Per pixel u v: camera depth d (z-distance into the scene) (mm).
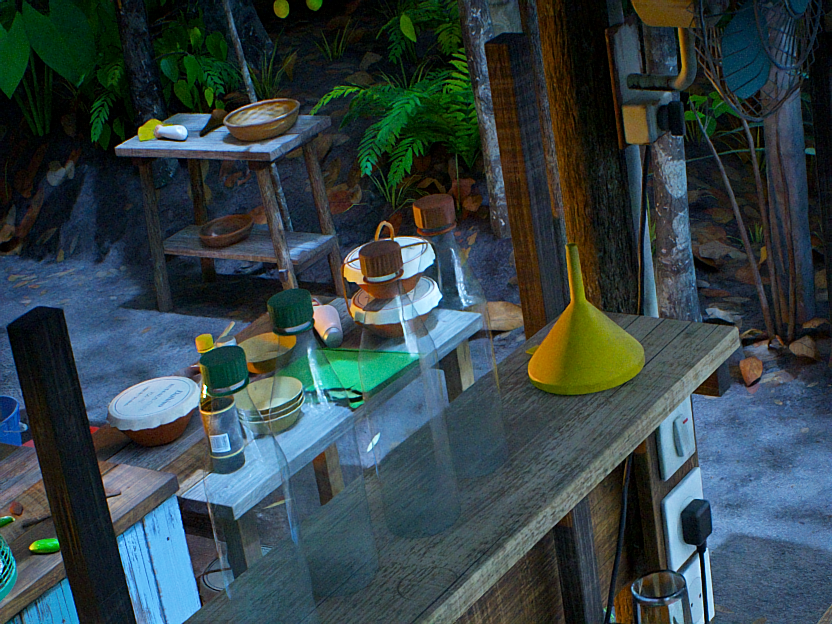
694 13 1732
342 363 3788
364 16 8172
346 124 6518
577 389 1704
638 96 1945
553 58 1937
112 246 7084
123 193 7170
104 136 7267
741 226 5381
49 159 7458
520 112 1774
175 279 6763
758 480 4771
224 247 6317
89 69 7132
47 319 1315
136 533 3155
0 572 2929
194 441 3622
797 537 4501
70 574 1402
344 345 3900
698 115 5359
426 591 1456
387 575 1487
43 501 3212
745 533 4557
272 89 7316
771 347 5428
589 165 1975
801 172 5370
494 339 5800
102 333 6429
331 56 7653
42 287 6966
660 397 1678
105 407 5867
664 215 5327
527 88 1778
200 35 6885
